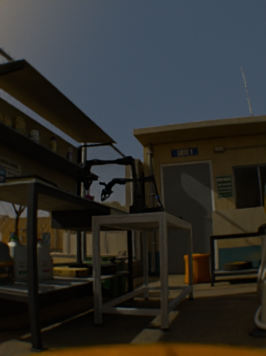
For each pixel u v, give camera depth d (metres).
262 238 1.470
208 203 5.269
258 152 5.150
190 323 1.762
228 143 5.354
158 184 5.591
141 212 2.024
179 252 5.236
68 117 2.528
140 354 0.291
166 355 0.284
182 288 2.678
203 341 1.360
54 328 1.660
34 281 1.305
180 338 1.452
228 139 5.369
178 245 5.269
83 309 2.296
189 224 2.700
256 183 7.449
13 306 1.934
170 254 5.276
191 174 5.472
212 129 5.052
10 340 1.320
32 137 2.103
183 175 5.513
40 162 2.476
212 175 5.335
